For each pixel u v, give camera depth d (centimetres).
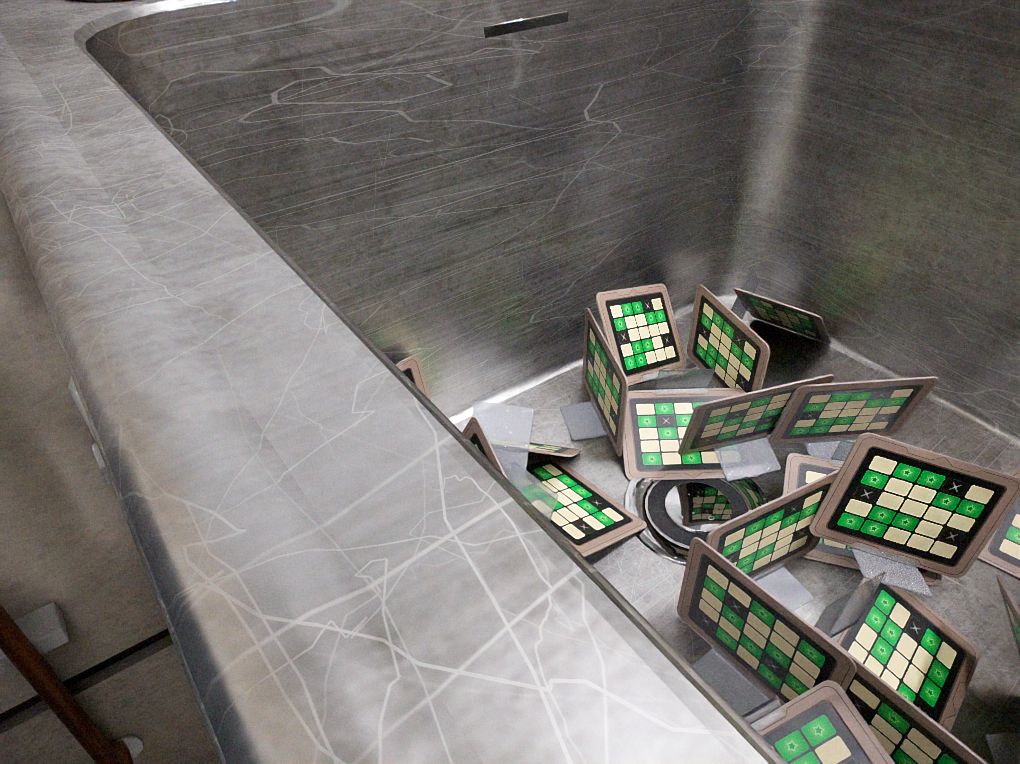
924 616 37.4
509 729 6.2
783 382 54.4
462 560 7.6
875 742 29.4
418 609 7.2
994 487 36.9
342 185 38.8
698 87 50.9
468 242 45.5
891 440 36.6
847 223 53.6
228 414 9.4
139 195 15.0
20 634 48.8
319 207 38.6
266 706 6.2
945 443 49.0
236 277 12.3
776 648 33.3
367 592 7.3
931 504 37.7
